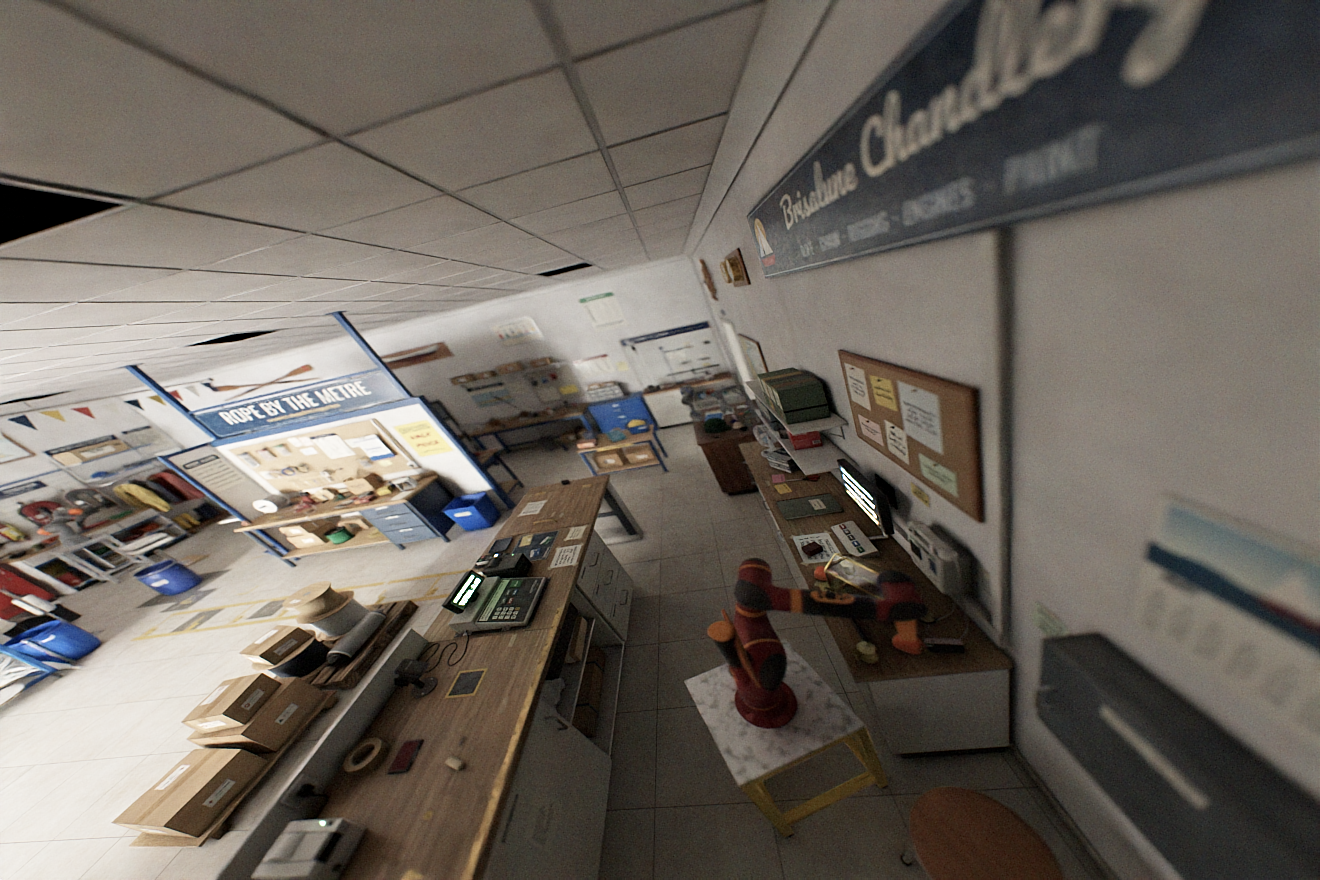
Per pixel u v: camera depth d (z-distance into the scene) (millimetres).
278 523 4363
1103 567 770
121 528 6139
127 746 2694
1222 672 620
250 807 2107
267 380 6876
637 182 1953
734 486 4017
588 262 4309
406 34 745
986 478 1019
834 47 891
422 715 1564
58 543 5552
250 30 663
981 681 1336
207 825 1993
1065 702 885
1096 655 811
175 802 1974
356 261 2207
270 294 2487
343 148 1070
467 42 799
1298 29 317
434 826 1188
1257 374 442
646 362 6522
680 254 5613
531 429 7291
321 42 719
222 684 2420
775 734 1378
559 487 3450
